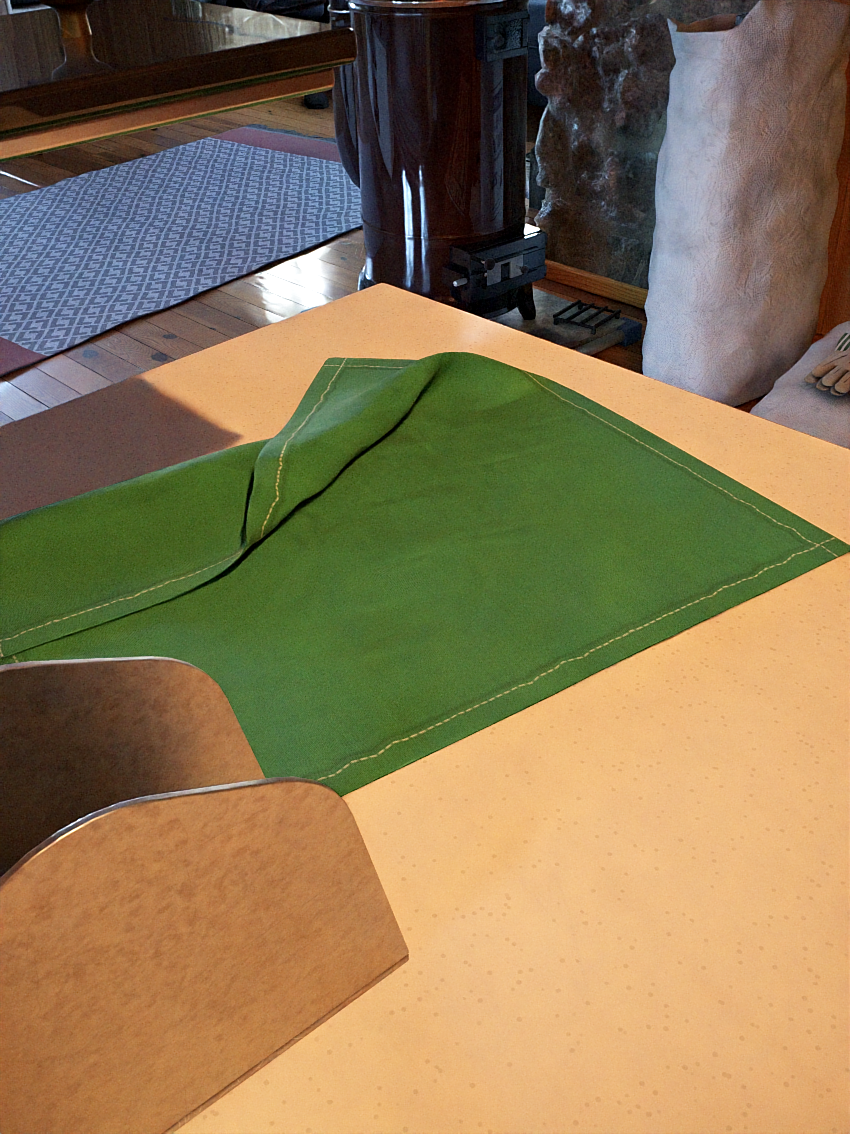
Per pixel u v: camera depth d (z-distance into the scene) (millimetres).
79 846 183
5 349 2802
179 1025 221
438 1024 255
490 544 412
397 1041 251
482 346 558
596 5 2636
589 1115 236
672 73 2089
